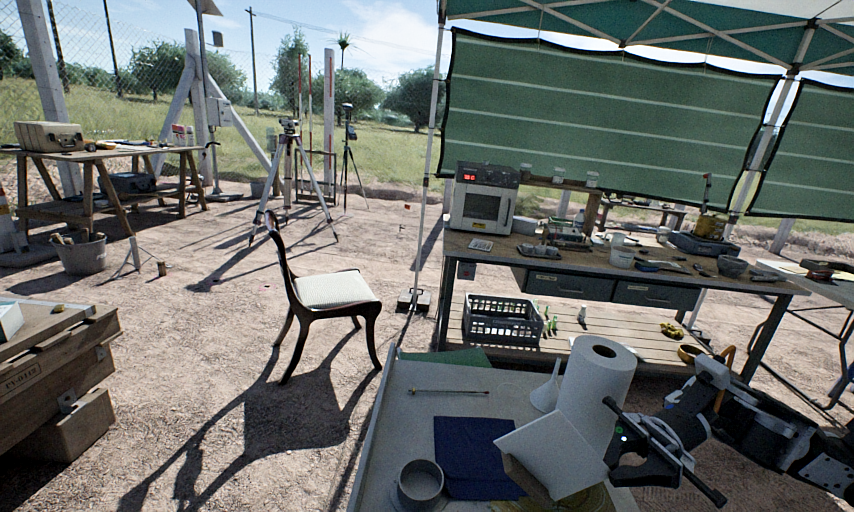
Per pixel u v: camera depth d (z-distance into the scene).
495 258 1.726
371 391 1.870
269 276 2.970
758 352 1.977
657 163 2.386
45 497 1.212
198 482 1.322
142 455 1.392
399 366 0.890
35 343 1.175
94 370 1.426
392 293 2.956
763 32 2.186
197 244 3.416
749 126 2.321
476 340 2.071
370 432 0.633
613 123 2.294
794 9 2.101
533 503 0.597
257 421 1.607
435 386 0.838
